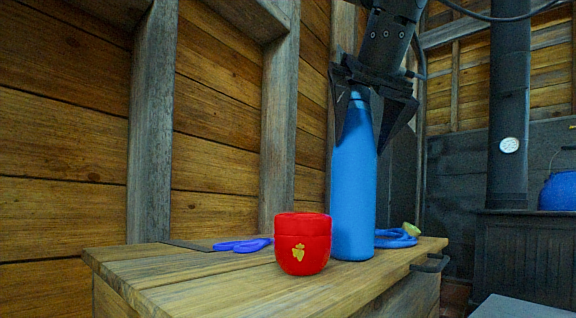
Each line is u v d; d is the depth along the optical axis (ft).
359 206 1.020
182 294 0.577
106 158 1.624
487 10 5.684
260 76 2.721
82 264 1.538
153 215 1.492
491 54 3.368
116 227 1.684
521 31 3.056
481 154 5.817
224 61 2.342
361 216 1.024
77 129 1.493
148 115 1.454
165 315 0.477
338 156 1.048
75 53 1.466
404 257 1.173
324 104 3.789
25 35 1.284
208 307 0.508
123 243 1.721
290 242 0.729
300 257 0.730
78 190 1.510
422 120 6.793
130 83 1.700
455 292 5.478
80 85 1.495
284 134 2.501
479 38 6.332
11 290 1.282
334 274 0.817
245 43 2.532
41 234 1.376
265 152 2.682
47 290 1.404
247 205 2.634
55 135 1.411
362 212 1.025
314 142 3.607
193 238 2.151
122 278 0.685
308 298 0.584
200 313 0.477
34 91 1.329
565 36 5.307
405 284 1.215
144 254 1.030
